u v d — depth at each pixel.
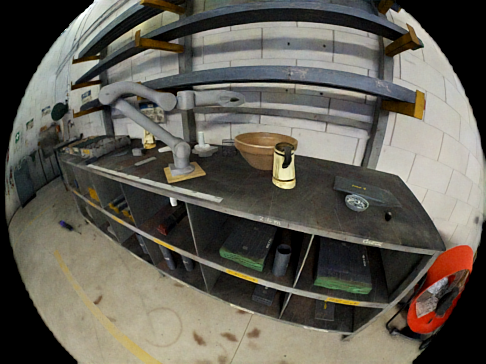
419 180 0.801
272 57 0.843
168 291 1.086
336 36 0.653
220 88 1.042
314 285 0.645
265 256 0.726
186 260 1.052
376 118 0.737
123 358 0.569
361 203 0.515
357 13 0.331
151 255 1.066
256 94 0.984
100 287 0.992
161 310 0.950
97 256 1.250
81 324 0.644
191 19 0.544
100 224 1.428
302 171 0.766
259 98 0.990
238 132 1.147
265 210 0.512
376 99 0.736
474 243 0.508
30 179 1.783
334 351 0.697
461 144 0.511
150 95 0.522
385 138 0.809
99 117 1.656
